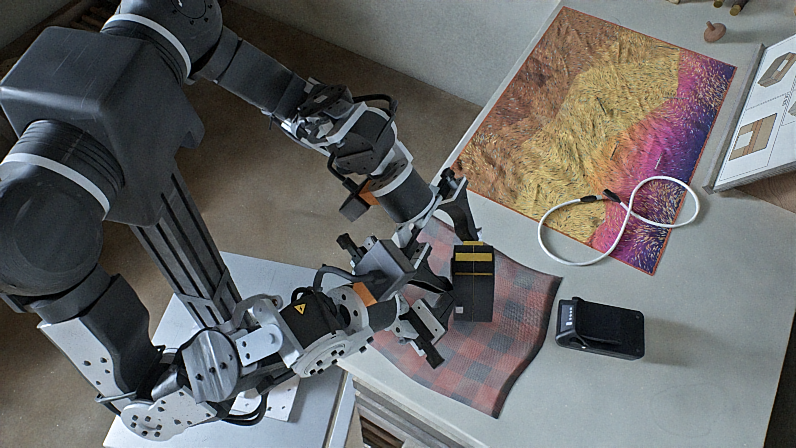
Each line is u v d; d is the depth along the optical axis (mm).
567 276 953
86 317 531
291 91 800
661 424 825
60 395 1617
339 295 563
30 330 1720
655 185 1055
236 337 520
